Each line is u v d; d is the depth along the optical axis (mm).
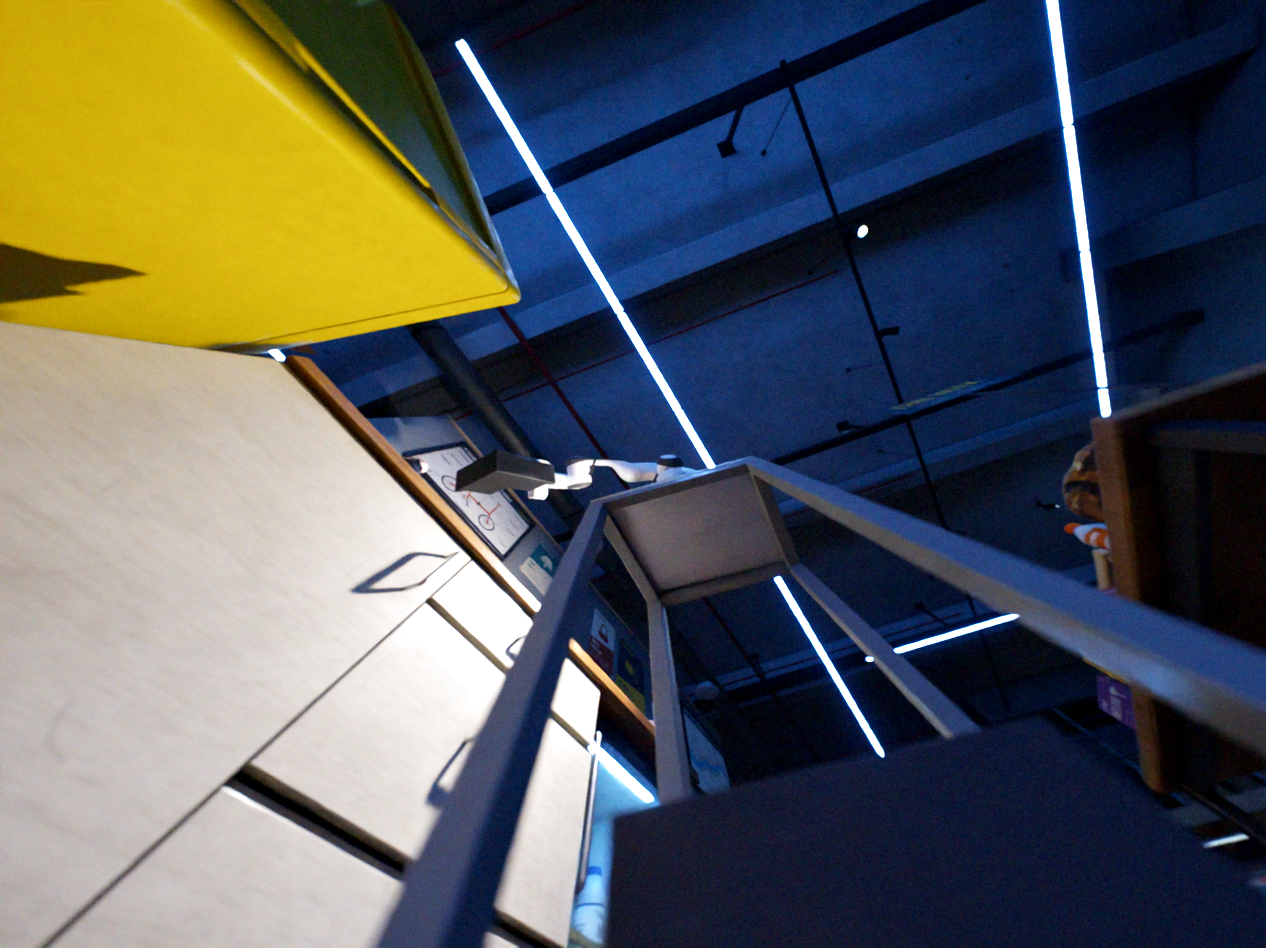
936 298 3426
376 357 3376
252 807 291
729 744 5602
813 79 2811
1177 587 477
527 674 239
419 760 421
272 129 328
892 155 3010
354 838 365
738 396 3670
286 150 353
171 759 269
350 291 673
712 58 2739
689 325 3407
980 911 119
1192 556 441
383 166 411
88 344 366
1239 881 111
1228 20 2663
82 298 533
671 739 441
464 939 123
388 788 379
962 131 2975
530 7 2594
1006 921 116
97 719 252
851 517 340
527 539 2088
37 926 200
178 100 289
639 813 177
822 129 2926
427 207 498
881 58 2786
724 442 3838
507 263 876
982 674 5311
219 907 252
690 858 154
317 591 427
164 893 238
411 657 484
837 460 3975
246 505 411
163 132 312
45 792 222
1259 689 120
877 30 2318
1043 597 181
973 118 2947
